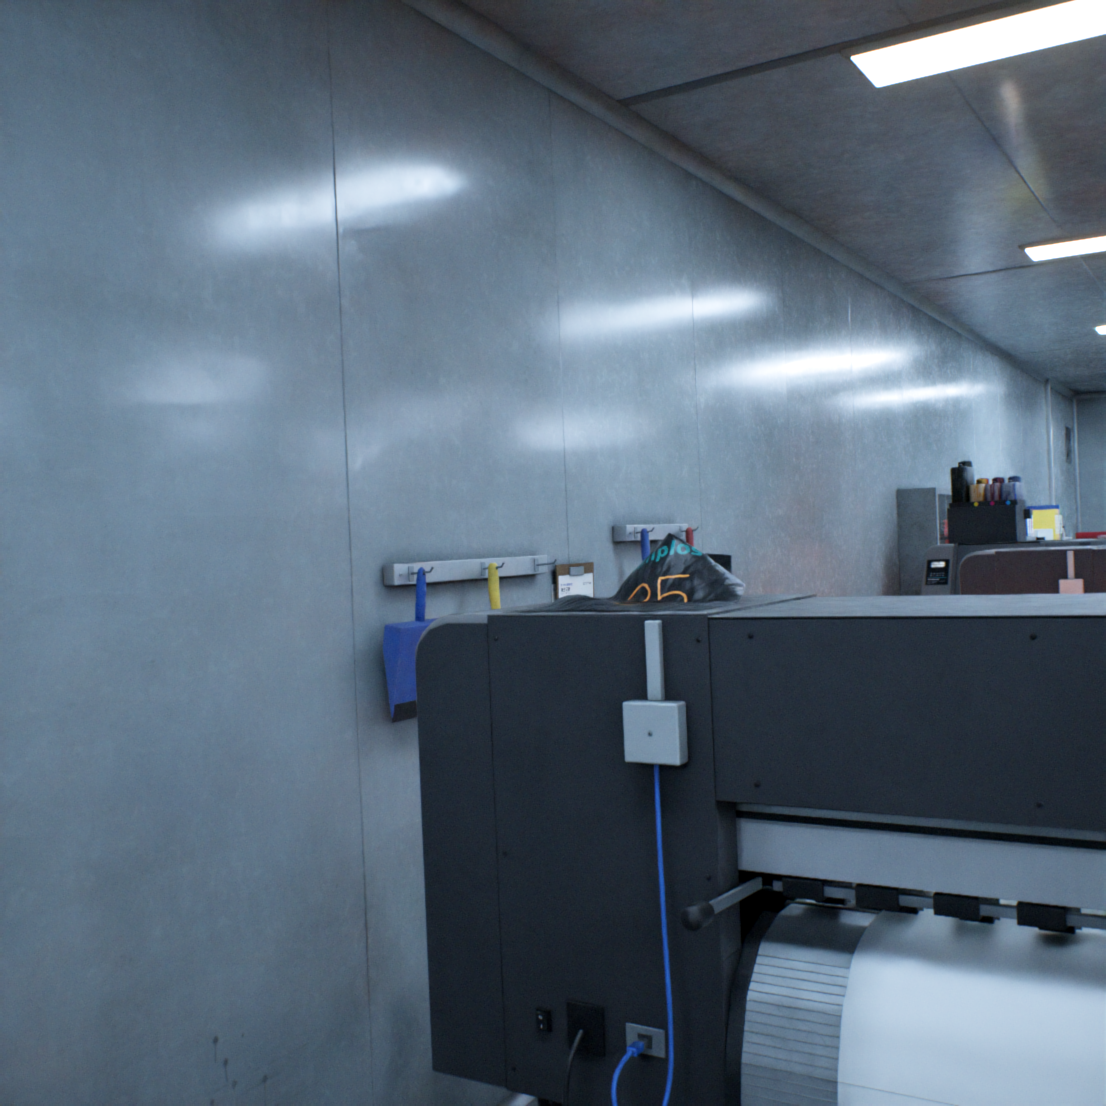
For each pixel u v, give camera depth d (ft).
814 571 17.647
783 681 4.261
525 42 10.758
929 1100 4.013
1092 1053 3.822
